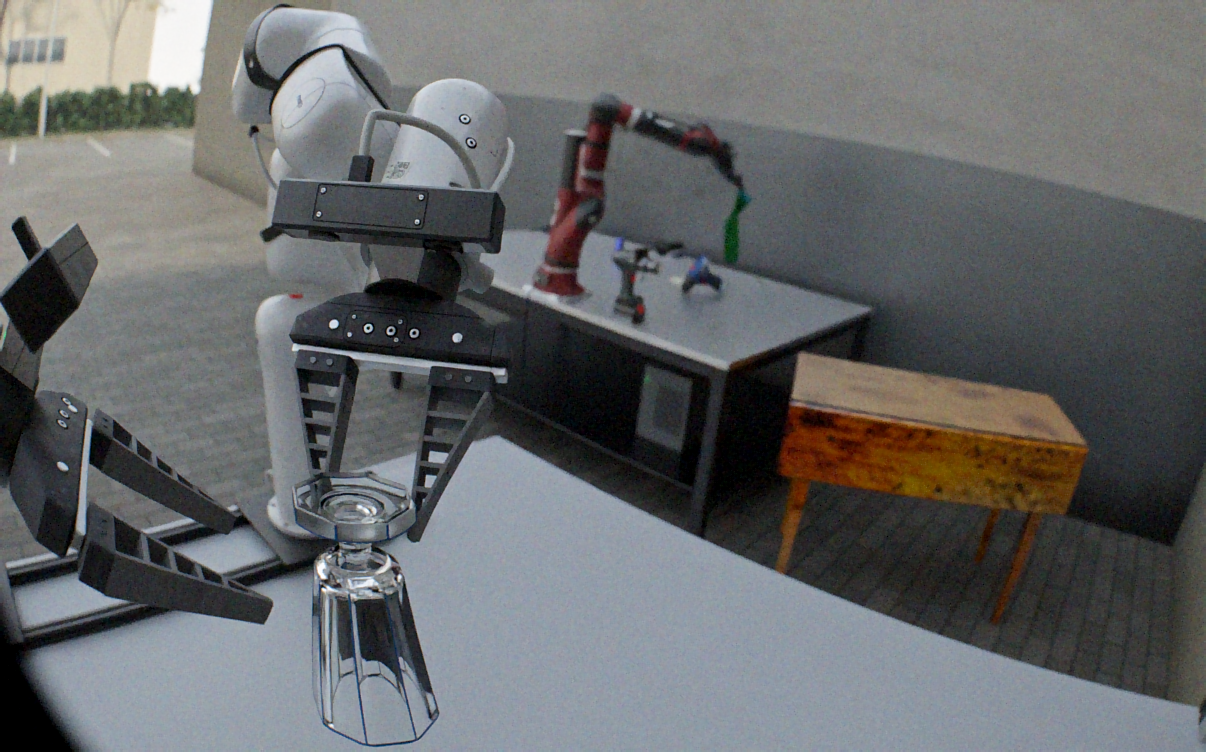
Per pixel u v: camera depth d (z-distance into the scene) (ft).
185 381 9.517
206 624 1.995
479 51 16.154
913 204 11.043
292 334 1.218
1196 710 2.119
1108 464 9.587
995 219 10.341
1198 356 8.697
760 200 12.518
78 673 1.391
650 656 2.551
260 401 9.646
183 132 50.151
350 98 1.419
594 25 14.156
